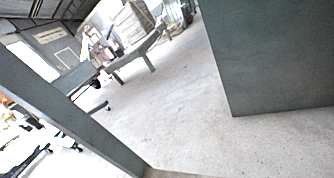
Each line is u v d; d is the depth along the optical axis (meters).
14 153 2.958
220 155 0.507
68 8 6.336
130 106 1.341
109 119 1.389
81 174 0.920
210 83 0.887
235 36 0.373
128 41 2.343
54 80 1.934
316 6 0.287
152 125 0.892
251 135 0.499
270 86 0.445
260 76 0.431
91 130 0.256
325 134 0.389
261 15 0.325
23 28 5.585
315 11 0.293
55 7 6.159
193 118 0.731
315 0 0.281
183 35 2.476
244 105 0.533
